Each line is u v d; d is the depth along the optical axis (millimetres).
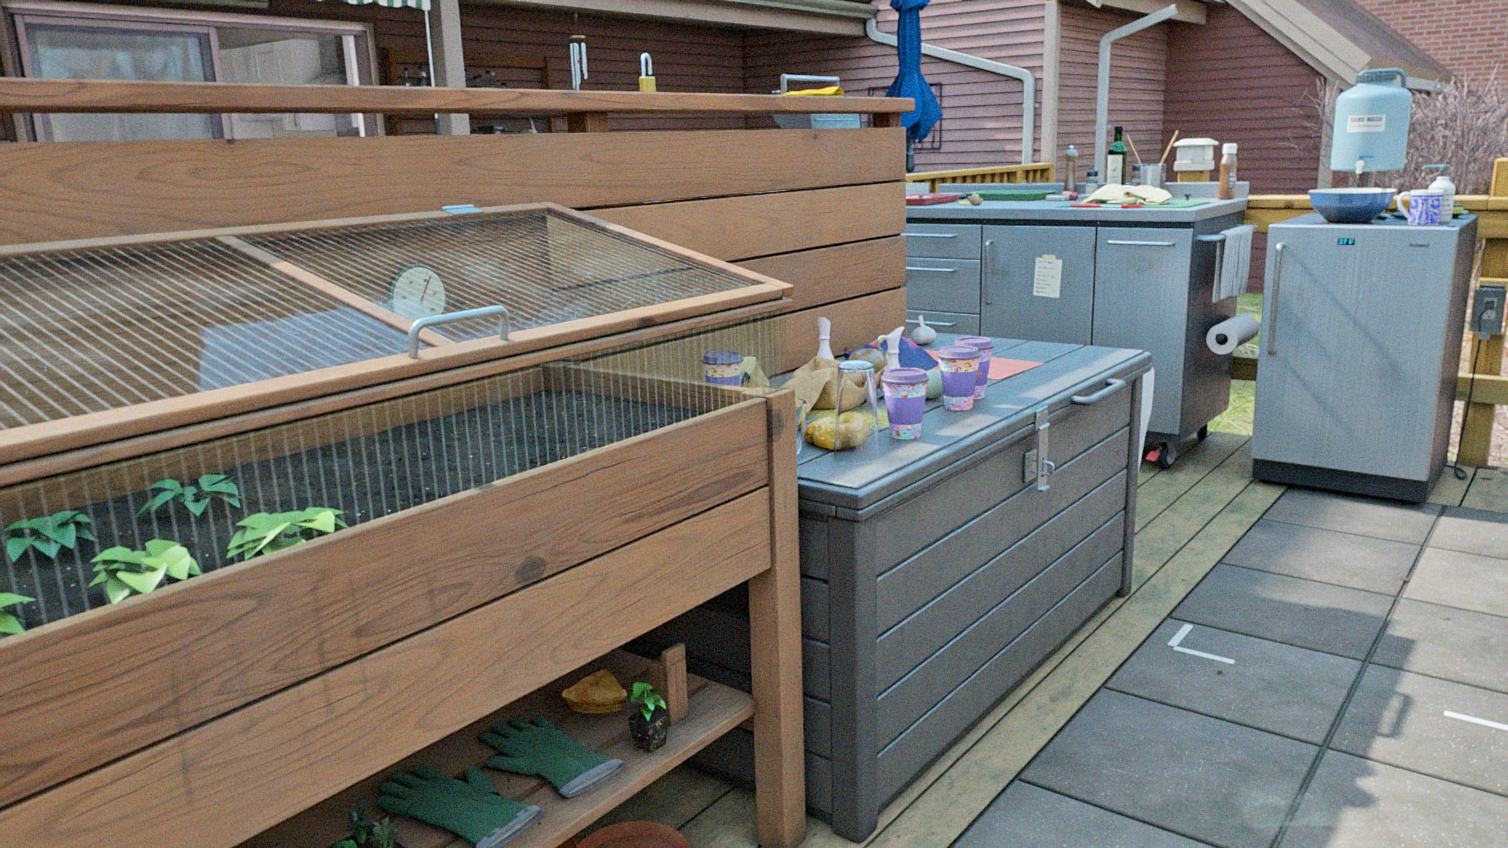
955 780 2032
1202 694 2313
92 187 1421
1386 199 3330
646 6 8303
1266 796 1953
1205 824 1880
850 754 1821
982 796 1980
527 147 1972
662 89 10698
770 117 11555
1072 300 3829
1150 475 3797
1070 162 4253
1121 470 2697
